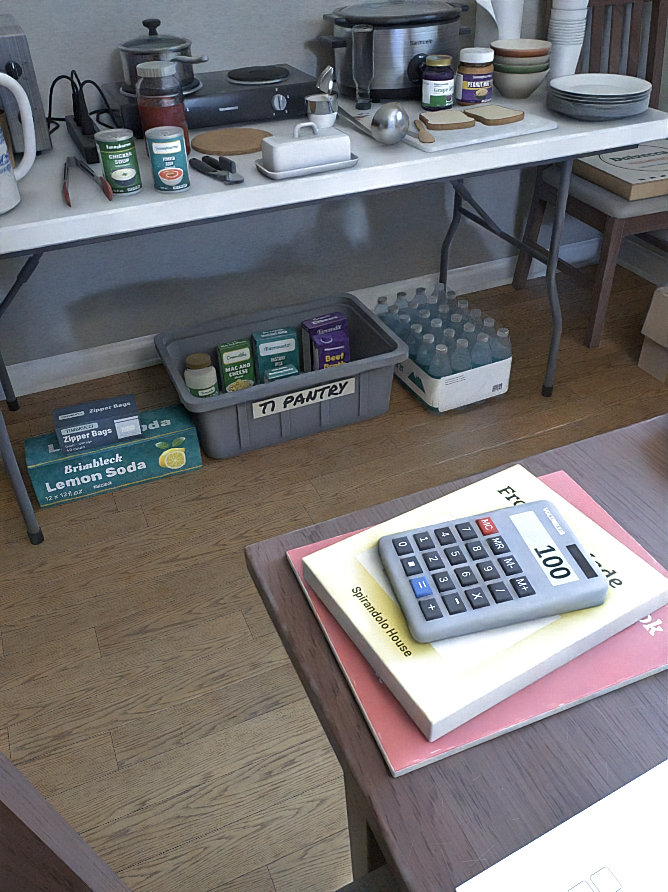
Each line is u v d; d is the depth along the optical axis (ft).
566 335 8.044
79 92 5.175
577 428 6.706
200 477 6.293
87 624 5.077
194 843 3.905
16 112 5.069
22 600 5.262
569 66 6.343
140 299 7.413
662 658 1.756
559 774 1.565
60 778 4.208
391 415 6.941
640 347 7.804
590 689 1.694
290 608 1.938
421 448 6.532
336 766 4.222
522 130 5.431
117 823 3.998
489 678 1.639
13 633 5.032
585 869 1.410
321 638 1.860
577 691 1.691
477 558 1.850
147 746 4.350
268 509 5.953
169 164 4.523
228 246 7.484
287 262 7.837
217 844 3.898
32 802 1.370
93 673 4.761
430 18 5.966
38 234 4.323
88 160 5.124
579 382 7.304
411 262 8.451
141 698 4.606
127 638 4.974
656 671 1.745
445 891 1.391
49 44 5.978
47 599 5.263
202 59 5.142
